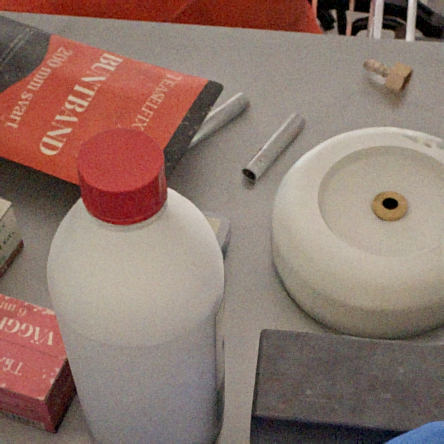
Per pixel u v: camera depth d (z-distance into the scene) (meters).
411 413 0.624
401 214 0.710
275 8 1.004
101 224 0.489
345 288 0.691
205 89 0.791
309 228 0.701
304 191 0.715
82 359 0.572
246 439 0.703
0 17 0.824
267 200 0.791
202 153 0.812
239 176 0.801
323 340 0.647
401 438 0.509
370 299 0.690
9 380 0.667
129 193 0.466
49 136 0.760
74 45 0.801
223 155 0.811
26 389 0.664
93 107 0.769
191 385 0.595
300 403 0.628
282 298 0.752
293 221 0.706
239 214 0.785
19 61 0.789
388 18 1.398
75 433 0.706
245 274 0.761
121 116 0.768
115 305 0.515
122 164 0.471
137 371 0.560
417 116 0.825
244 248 0.772
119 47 0.862
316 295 0.709
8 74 0.782
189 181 0.800
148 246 0.498
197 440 0.665
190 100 0.784
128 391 0.583
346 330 0.730
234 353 0.732
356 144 0.732
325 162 0.725
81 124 0.763
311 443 0.649
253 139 0.817
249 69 0.850
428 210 0.716
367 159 0.735
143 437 0.637
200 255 0.522
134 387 0.578
